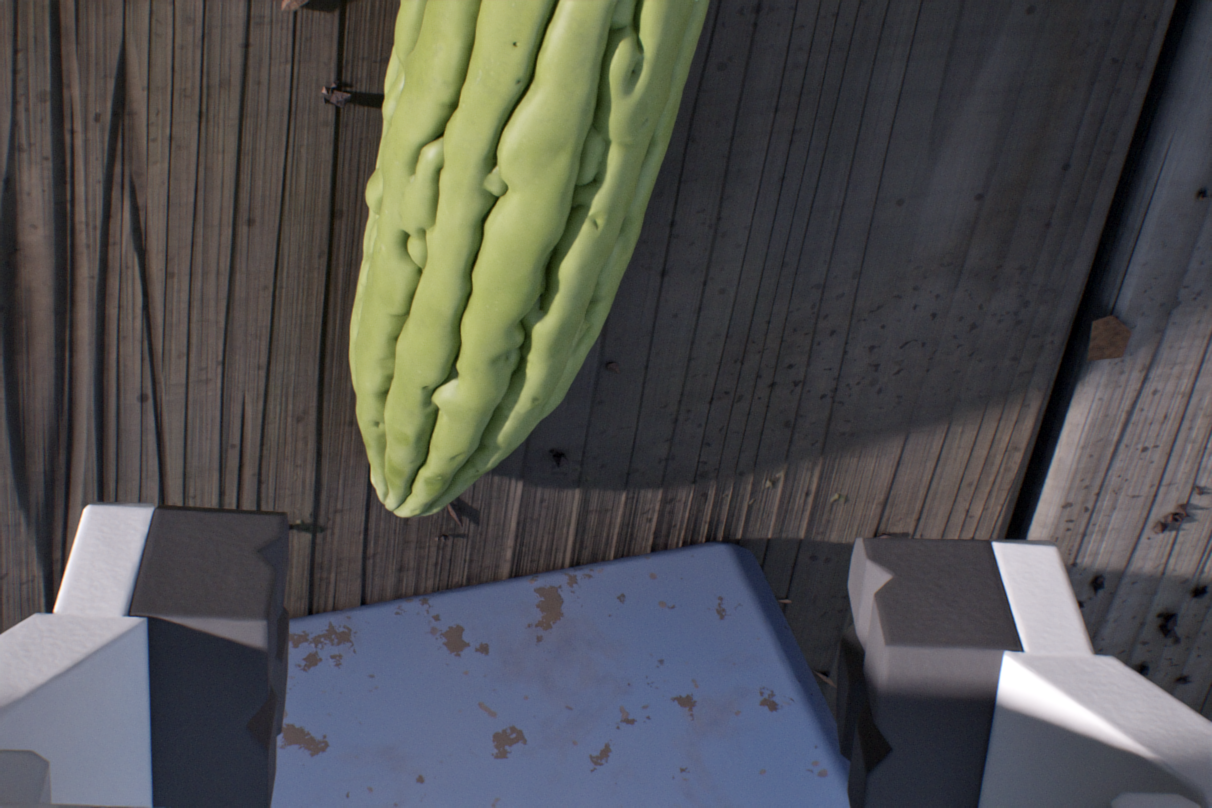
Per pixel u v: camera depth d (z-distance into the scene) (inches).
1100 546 18.01
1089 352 16.51
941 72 14.64
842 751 7.63
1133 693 6.75
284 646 7.52
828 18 14.13
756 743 15.40
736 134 14.50
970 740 7.08
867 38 14.31
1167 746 6.51
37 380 14.20
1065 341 16.53
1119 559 18.18
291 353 14.61
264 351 14.54
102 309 14.00
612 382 15.52
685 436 16.03
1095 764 6.67
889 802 7.18
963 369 16.37
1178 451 17.56
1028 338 16.35
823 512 16.90
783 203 14.96
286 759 15.13
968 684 6.99
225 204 13.77
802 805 15.07
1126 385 16.94
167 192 13.60
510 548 16.24
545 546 16.32
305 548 15.70
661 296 15.16
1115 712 6.65
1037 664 6.87
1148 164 15.75
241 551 7.16
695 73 14.12
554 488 15.99
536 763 15.20
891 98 14.66
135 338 14.20
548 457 15.79
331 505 15.52
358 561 15.91
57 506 14.87
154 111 13.24
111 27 12.83
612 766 15.21
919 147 14.98
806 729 15.50
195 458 14.93
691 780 15.16
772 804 15.06
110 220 13.62
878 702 7.02
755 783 15.17
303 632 15.88
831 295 15.58
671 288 15.15
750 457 16.33
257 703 7.00
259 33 13.11
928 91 14.71
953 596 7.15
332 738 15.27
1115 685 6.78
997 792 7.07
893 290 15.70
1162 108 15.50
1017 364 16.49
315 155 13.73
